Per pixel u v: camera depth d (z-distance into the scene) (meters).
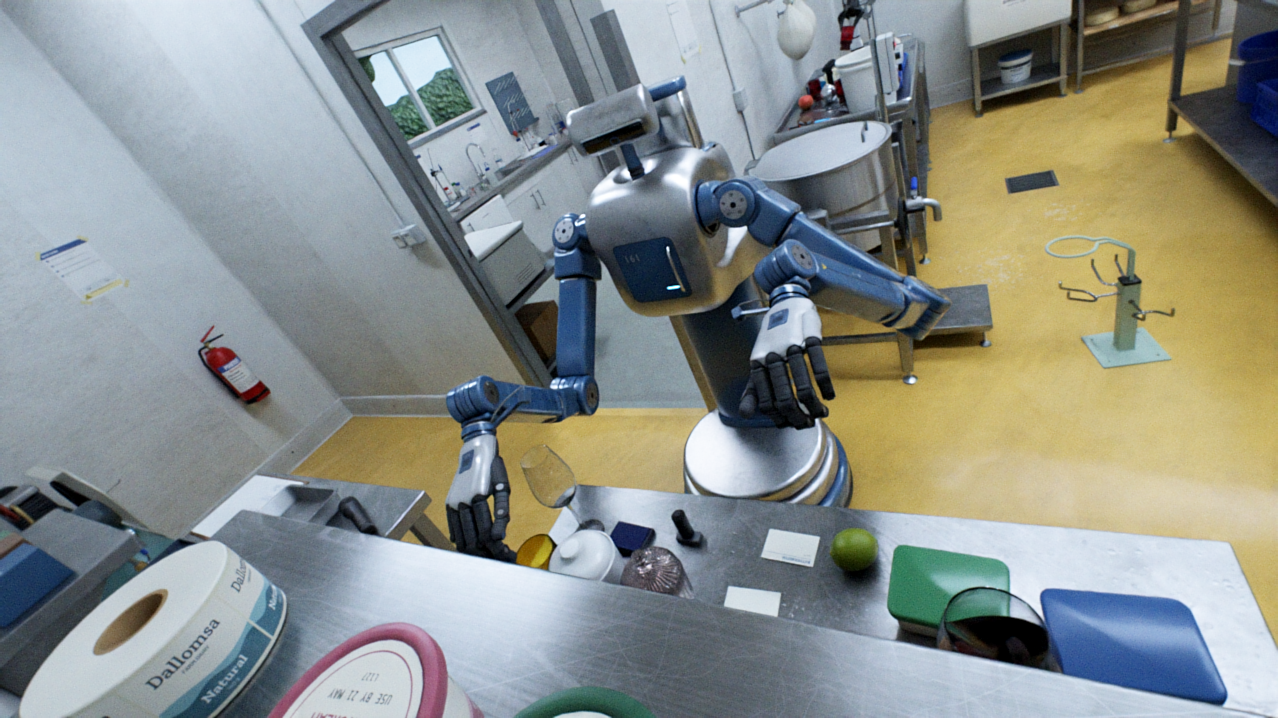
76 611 0.862
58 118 2.856
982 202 3.262
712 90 2.309
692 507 1.026
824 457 1.831
